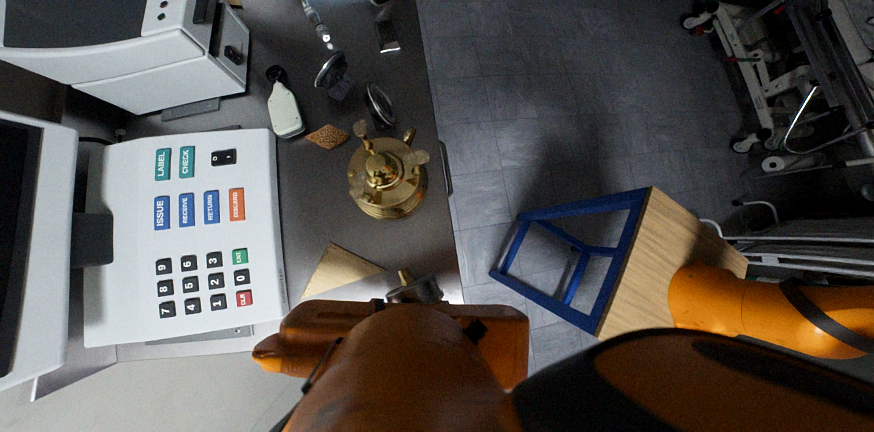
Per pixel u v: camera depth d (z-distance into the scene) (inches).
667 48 63.54
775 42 73.76
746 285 14.00
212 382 15.89
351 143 12.56
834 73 38.44
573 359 2.13
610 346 2.25
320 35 12.63
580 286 50.37
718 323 15.16
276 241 10.95
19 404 7.28
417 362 2.80
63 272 6.65
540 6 59.42
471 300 47.52
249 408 18.91
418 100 13.29
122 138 11.11
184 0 7.78
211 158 10.06
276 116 11.41
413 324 3.88
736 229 57.96
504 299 48.25
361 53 13.31
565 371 2.02
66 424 8.26
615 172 55.02
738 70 67.56
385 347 3.07
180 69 9.25
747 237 44.17
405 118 13.07
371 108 10.85
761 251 38.78
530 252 50.11
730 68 67.00
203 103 11.78
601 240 52.30
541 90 55.60
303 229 11.74
